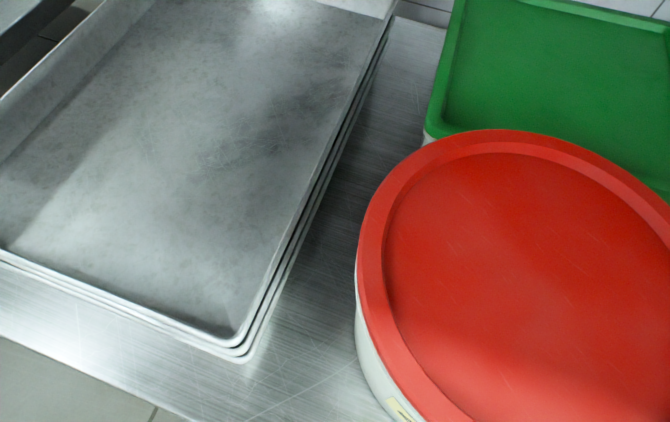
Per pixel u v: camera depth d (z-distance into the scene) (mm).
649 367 216
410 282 234
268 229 343
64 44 391
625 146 370
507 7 466
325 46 460
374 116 492
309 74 437
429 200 262
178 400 331
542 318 227
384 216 246
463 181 271
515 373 212
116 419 515
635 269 244
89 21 410
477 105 387
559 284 237
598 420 202
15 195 350
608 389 210
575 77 412
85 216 342
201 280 319
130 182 361
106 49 437
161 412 520
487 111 384
